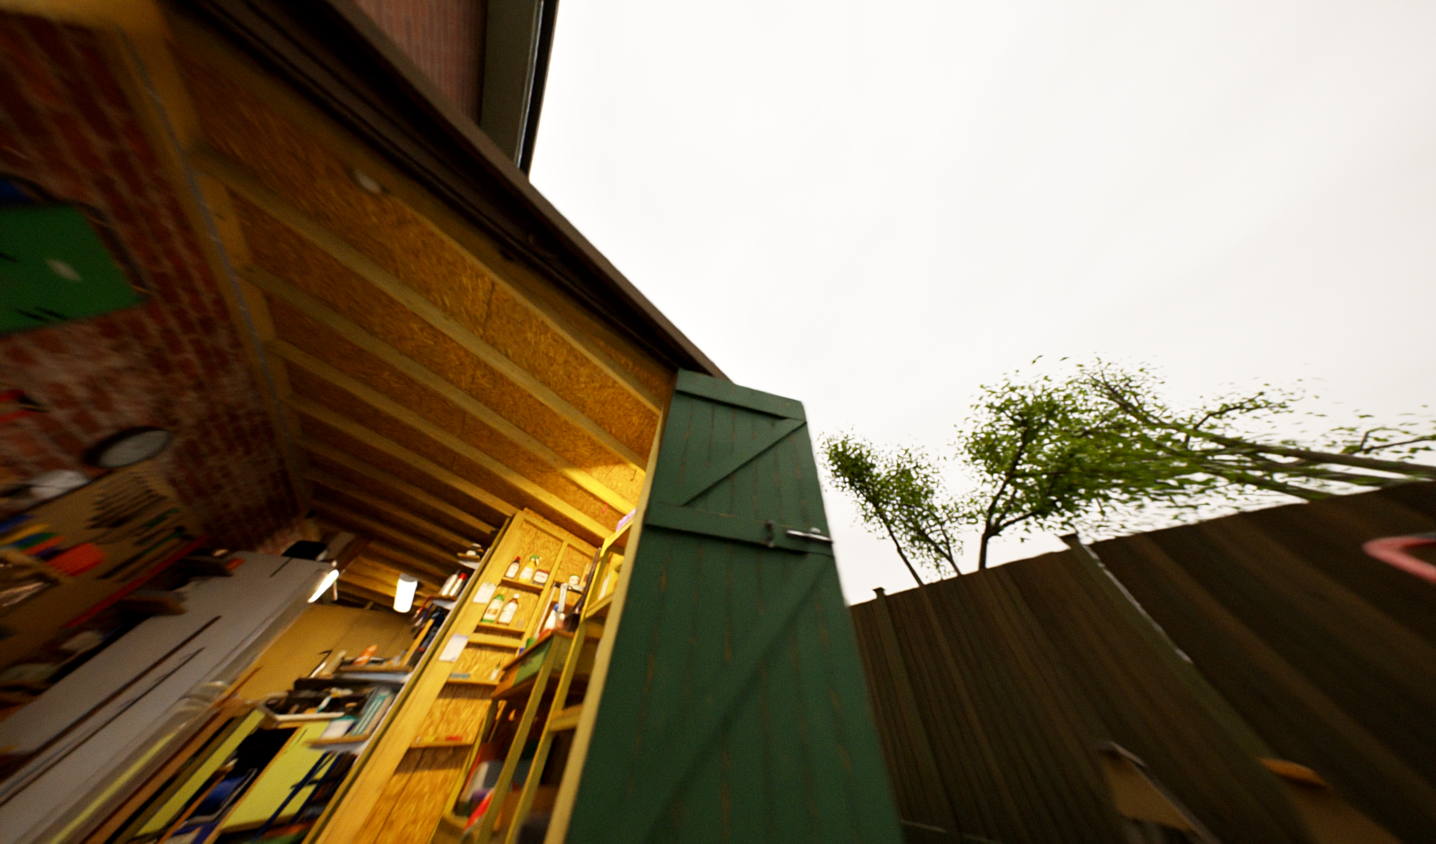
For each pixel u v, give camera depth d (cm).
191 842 405.2
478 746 220.7
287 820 431.8
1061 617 273.6
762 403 180.0
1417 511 211.2
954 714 298.8
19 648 247.5
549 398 230.7
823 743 90.8
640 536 112.8
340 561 409.5
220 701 352.4
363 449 321.9
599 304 168.3
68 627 258.3
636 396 211.7
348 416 294.2
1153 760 226.8
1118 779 189.2
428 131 146.5
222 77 162.1
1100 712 245.2
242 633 315.4
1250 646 220.5
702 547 116.7
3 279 145.6
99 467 220.3
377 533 434.8
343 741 221.5
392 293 198.2
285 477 340.7
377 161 125.6
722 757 83.0
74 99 154.2
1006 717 275.2
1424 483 213.4
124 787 295.7
